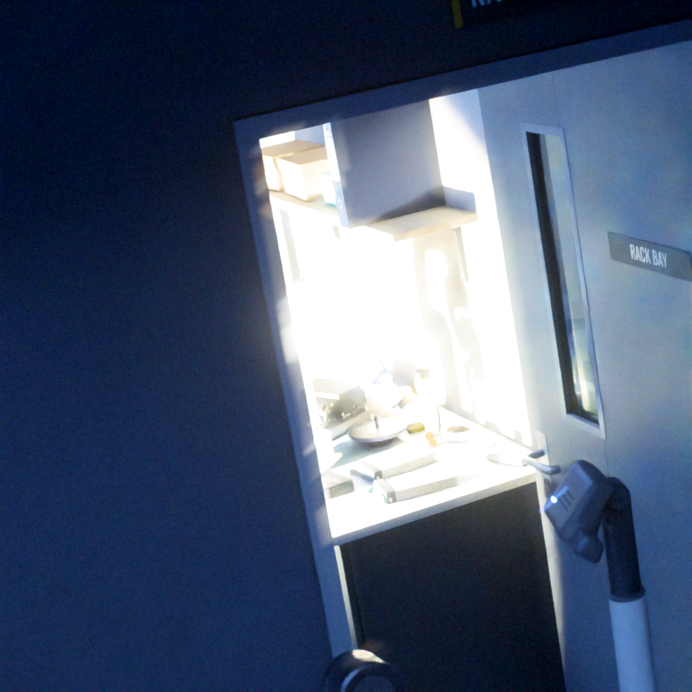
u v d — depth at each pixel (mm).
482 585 4438
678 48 3240
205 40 2578
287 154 5254
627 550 2454
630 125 3467
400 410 5037
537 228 3937
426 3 2702
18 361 2558
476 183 4513
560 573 4290
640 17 2852
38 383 2576
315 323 4748
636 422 3754
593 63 3533
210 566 2735
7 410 2565
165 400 2657
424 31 2710
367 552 4294
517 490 4426
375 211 4639
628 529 2446
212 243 2640
